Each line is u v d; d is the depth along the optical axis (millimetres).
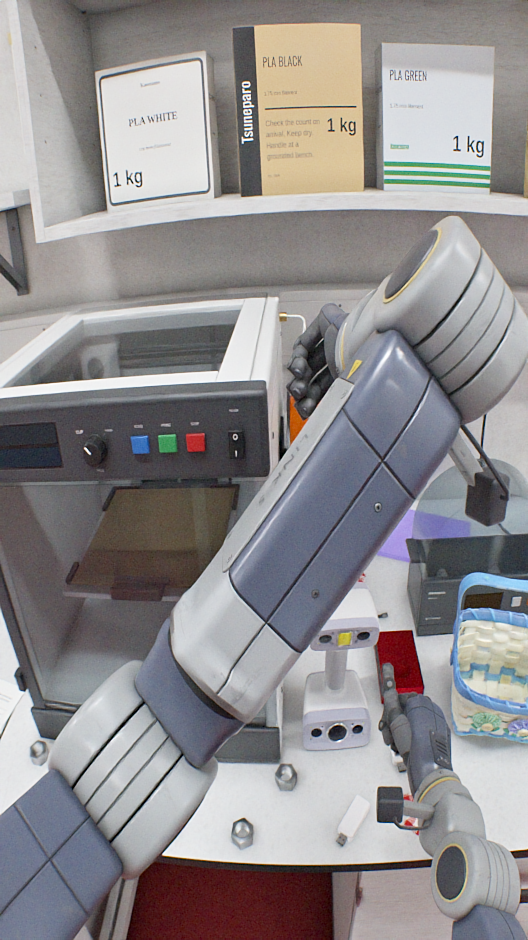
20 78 665
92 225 749
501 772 654
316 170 767
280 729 700
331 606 242
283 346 1066
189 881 1386
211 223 1052
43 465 550
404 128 776
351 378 244
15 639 665
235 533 267
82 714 273
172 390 517
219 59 899
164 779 270
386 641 855
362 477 230
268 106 726
